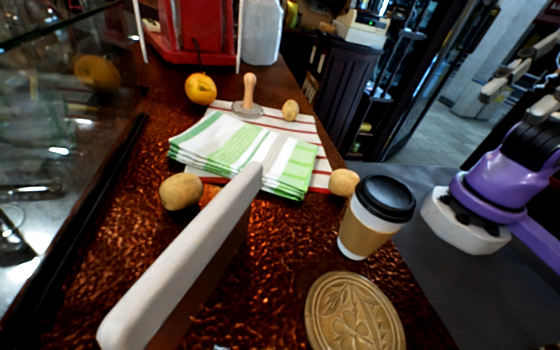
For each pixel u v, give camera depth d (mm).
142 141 392
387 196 247
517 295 405
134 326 111
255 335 218
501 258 465
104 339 105
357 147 2445
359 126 2224
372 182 261
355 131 2287
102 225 267
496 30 4239
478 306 372
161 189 274
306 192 384
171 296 134
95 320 203
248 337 215
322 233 325
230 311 228
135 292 117
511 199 401
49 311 201
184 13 622
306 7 2722
